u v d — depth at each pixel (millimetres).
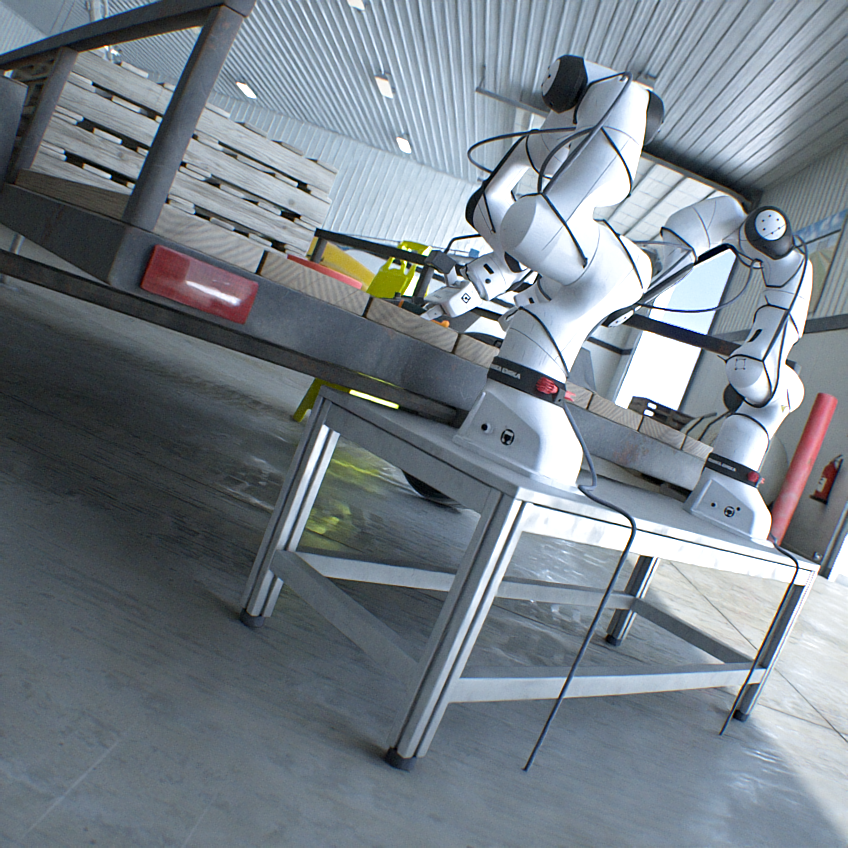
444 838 933
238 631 1304
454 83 16188
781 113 11326
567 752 1328
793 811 1388
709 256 18624
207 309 1096
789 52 9487
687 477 1996
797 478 7501
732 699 2023
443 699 1067
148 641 1133
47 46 1676
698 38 10226
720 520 1783
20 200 1453
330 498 2564
